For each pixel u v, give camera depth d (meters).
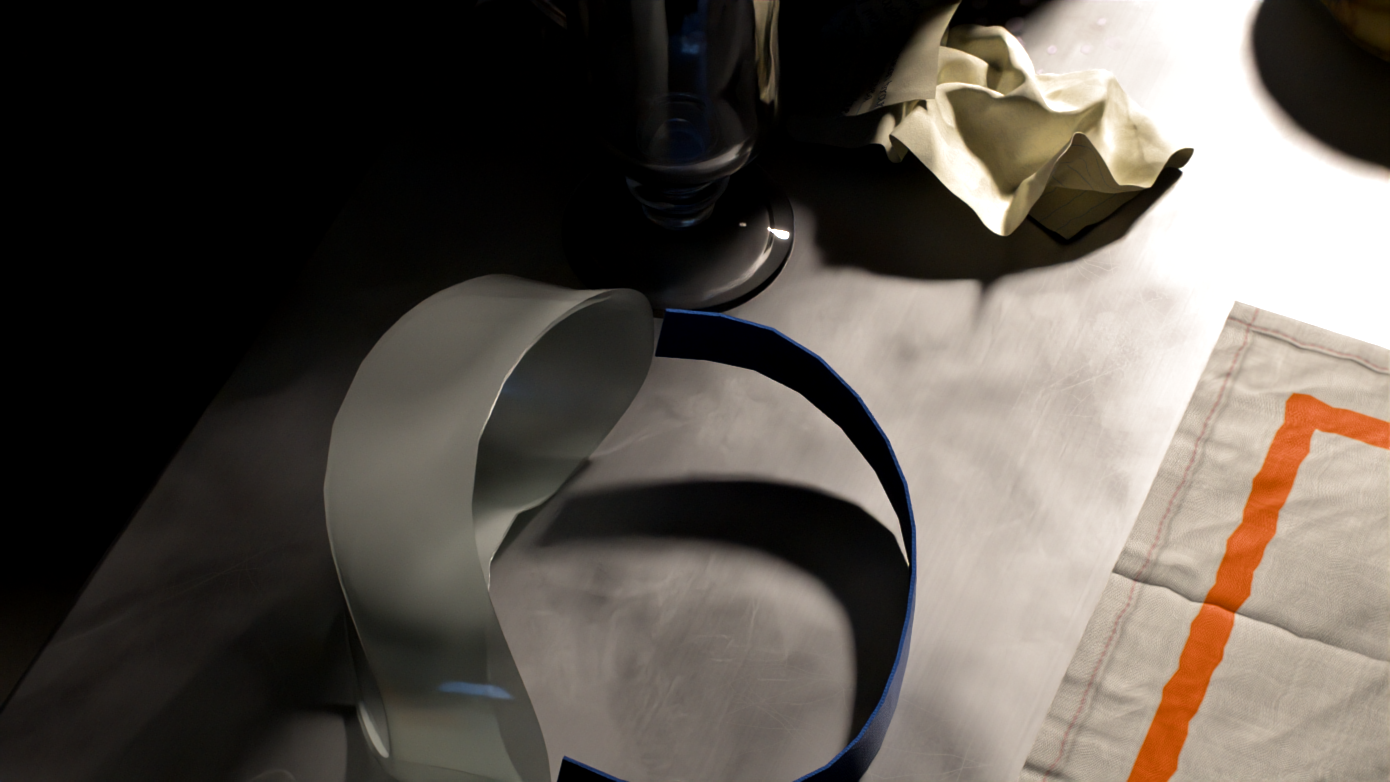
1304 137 1.114
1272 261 1.080
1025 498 1.022
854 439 1.020
